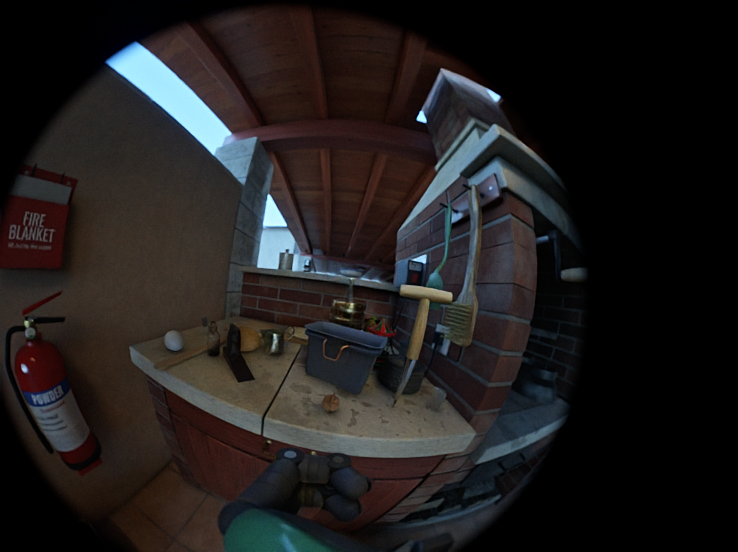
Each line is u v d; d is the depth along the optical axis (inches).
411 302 24.96
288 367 18.40
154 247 20.76
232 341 17.43
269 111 35.09
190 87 19.40
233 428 13.03
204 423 14.15
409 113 23.13
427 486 8.03
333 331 19.06
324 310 35.73
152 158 14.57
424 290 10.03
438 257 17.15
